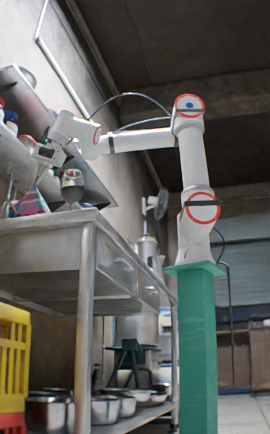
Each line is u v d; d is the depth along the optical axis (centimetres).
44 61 236.1
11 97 168.2
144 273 163.6
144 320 262.4
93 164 312.8
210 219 118.5
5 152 160.7
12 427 79.4
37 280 126.4
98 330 284.4
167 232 629.3
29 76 168.3
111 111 378.6
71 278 122.6
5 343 82.9
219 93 380.9
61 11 269.0
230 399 422.5
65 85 266.2
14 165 171.1
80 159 220.6
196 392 111.2
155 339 262.6
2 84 159.5
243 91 373.8
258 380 434.3
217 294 560.1
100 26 332.3
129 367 250.5
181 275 129.2
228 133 492.2
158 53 365.3
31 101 171.6
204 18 320.6
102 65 358.3
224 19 320.0
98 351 279.1
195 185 124.3
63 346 224.6
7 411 78.5
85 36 316.9
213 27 330.2
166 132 151.0
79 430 87.7
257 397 417.2
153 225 524.2
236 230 578.4
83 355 95.6
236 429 199.4
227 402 385.4
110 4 308.1
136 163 463.3
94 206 276.7
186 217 121.3
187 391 113.0
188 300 124.4
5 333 95.8
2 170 175.1
